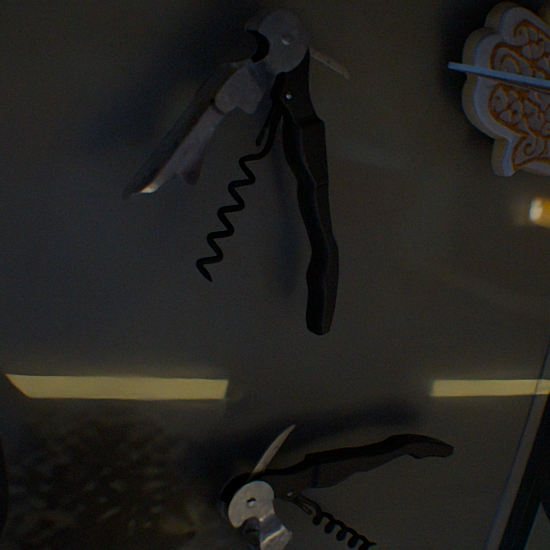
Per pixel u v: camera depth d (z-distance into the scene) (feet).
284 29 0.937
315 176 1.016
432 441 1.281
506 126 1.179
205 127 0.912
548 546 1.705
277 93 0.970
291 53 0.951
